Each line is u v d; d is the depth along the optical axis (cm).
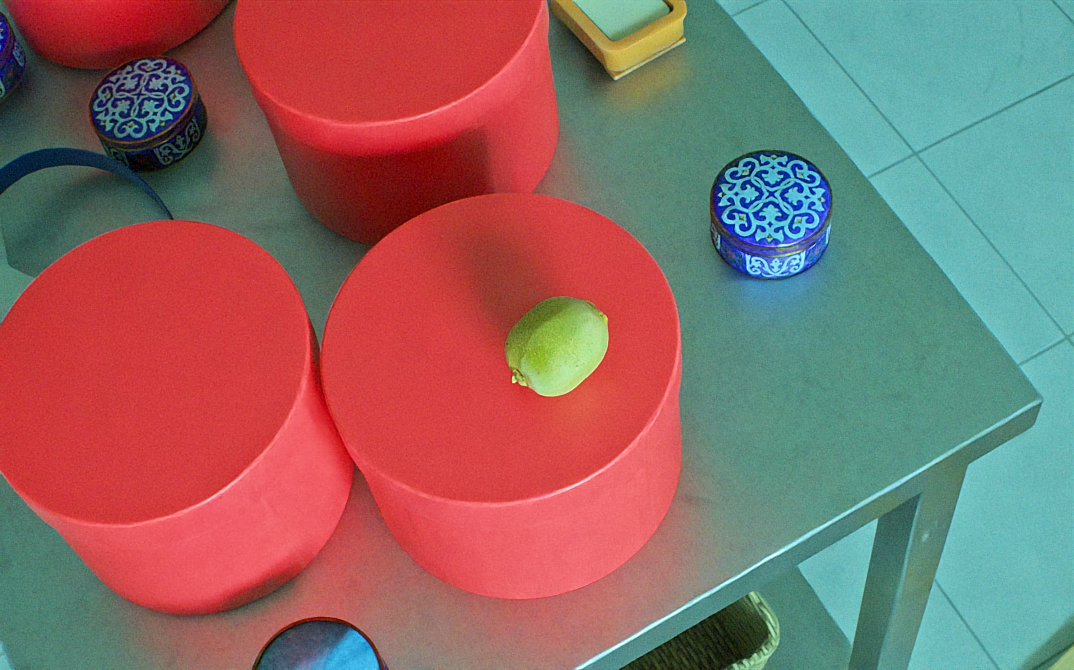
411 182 105.8
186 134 115.0
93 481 90.7
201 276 95.6
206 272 95.7
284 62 101.5
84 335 94.3
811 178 109.7
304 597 103.5
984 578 197.3
